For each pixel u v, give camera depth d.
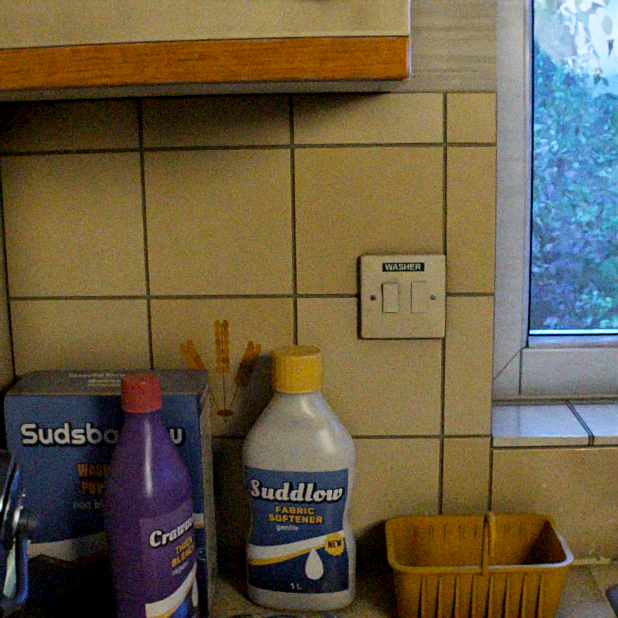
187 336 0.996
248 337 0.993
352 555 0.944
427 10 0.929
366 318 0.974
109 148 0.962
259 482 0.925
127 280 0.987
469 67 0.938
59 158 0.965
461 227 0.963
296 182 0.961
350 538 0.945
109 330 0.998
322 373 0.925
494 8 0.926
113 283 0.988
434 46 0.936
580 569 1.017
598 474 1.008
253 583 0.953
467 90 0.943
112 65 0.635
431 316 0.971
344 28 0.627
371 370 0.995
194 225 0.973
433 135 0.946
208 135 0.955
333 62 0.630
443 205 0.962
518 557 0.992
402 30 0.626
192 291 0.987
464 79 0.941
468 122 0.942
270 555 0.936
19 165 0.968
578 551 1.026
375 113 0.944
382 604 0.959
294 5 0.625
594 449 1.003
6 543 0.447
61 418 0.892
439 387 0.996
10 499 0.446
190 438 0.895
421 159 0.951
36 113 0.957
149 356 1.003
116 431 0.894
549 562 0.951
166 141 0.958
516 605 0.887
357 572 1.030
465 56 0.937
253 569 0.949
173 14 0.629
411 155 0.951
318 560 0.929
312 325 0.988
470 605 0.888
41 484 0.905
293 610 0.945
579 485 1.011
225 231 0.973
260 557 0.941
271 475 0.918
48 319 0.999
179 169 0.963
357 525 1.030
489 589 0.879
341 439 0.918
